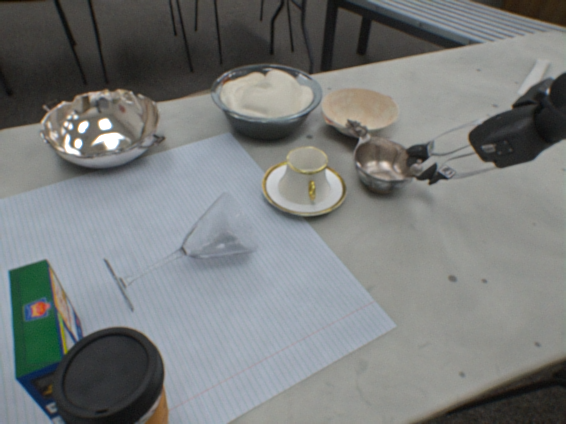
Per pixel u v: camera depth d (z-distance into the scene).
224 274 0.638
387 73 1.076
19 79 2.431
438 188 0.784
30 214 0.711
